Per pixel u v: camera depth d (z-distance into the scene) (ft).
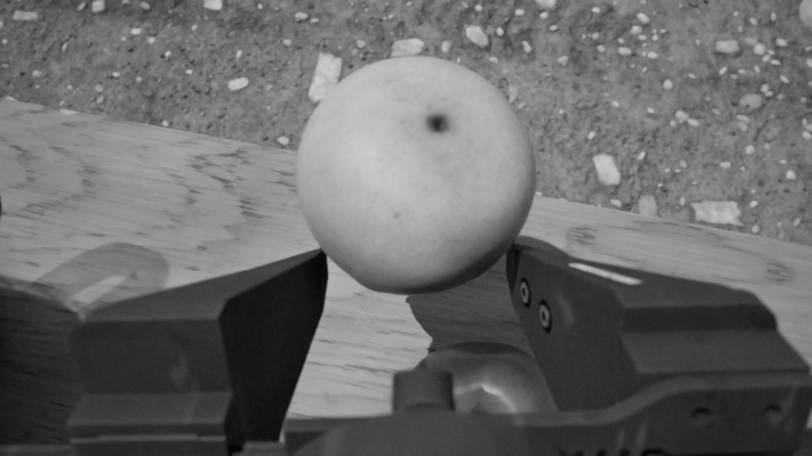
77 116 1.072
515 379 0.683
